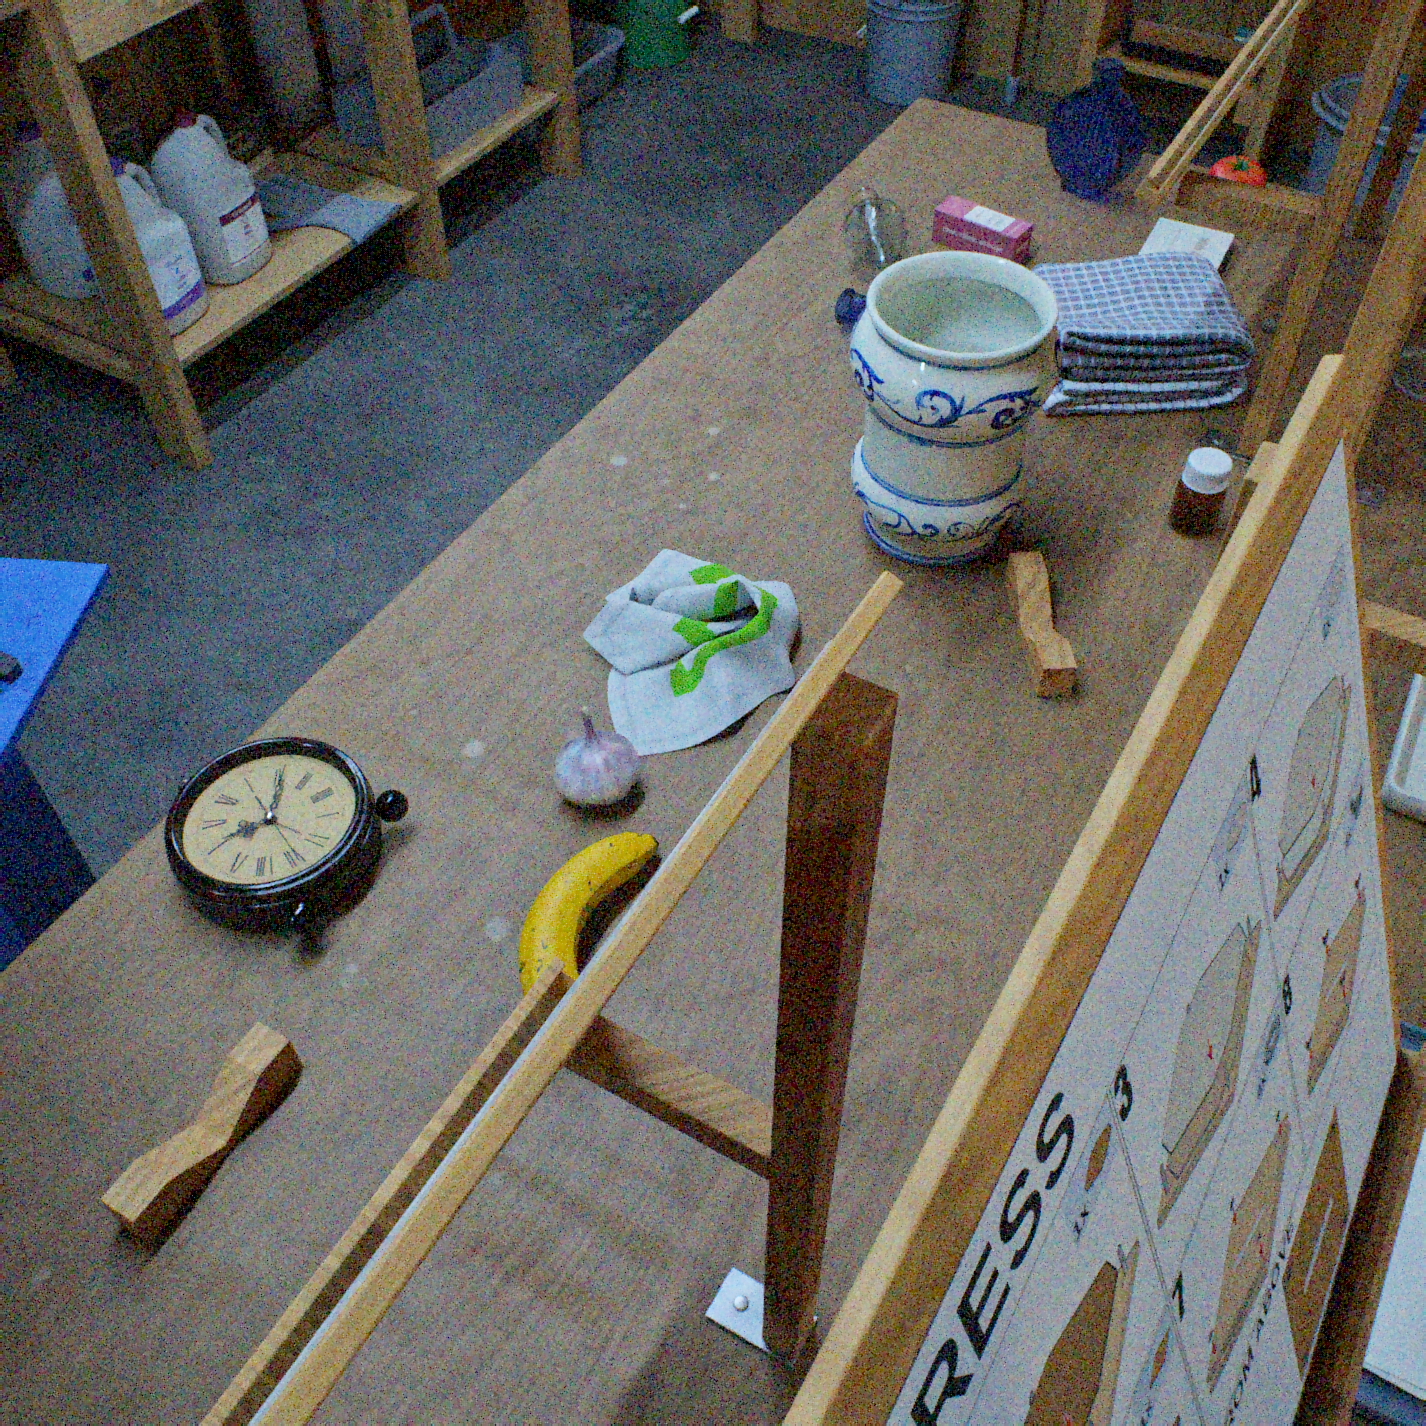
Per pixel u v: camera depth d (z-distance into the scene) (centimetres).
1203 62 306.8
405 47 260.1
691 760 95.3
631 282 295.7
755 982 83.8
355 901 87.9
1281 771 38.2
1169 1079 33.0
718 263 300.3
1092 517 111.5
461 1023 82.2
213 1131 76.9
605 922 86.7
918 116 156.8
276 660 223.4
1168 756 30.8
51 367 277.2
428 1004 83.0
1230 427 119.0
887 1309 22.6
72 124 206.5
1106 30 315.8
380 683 100.3
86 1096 79.3
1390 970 54.0
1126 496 113.2
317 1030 82.0
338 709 98.6
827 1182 55.7
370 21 258.4
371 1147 77.2
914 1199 23.5
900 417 96.5
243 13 299.8
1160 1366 34.7
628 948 26.9
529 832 91.4
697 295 292.2
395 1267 22.9
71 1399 68.7
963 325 105.0
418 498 249.6
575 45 356.3
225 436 262.0
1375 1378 68.5
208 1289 72.2
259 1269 72.8
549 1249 73.4
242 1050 77.9
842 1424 21.7
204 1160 75.2
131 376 245.8
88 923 87.0
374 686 100.1
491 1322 71.0
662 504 113.0
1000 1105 25.4
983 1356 25.8
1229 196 102.3
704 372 124.9
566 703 98.8
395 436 261.5
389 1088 79.5
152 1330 70.9
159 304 232.7
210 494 250.8
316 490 251.3
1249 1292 41.2
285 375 274.7
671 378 124.4
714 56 367.2
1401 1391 68.1
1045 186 146.3
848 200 144.7
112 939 86.2
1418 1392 67.2
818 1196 55.0
